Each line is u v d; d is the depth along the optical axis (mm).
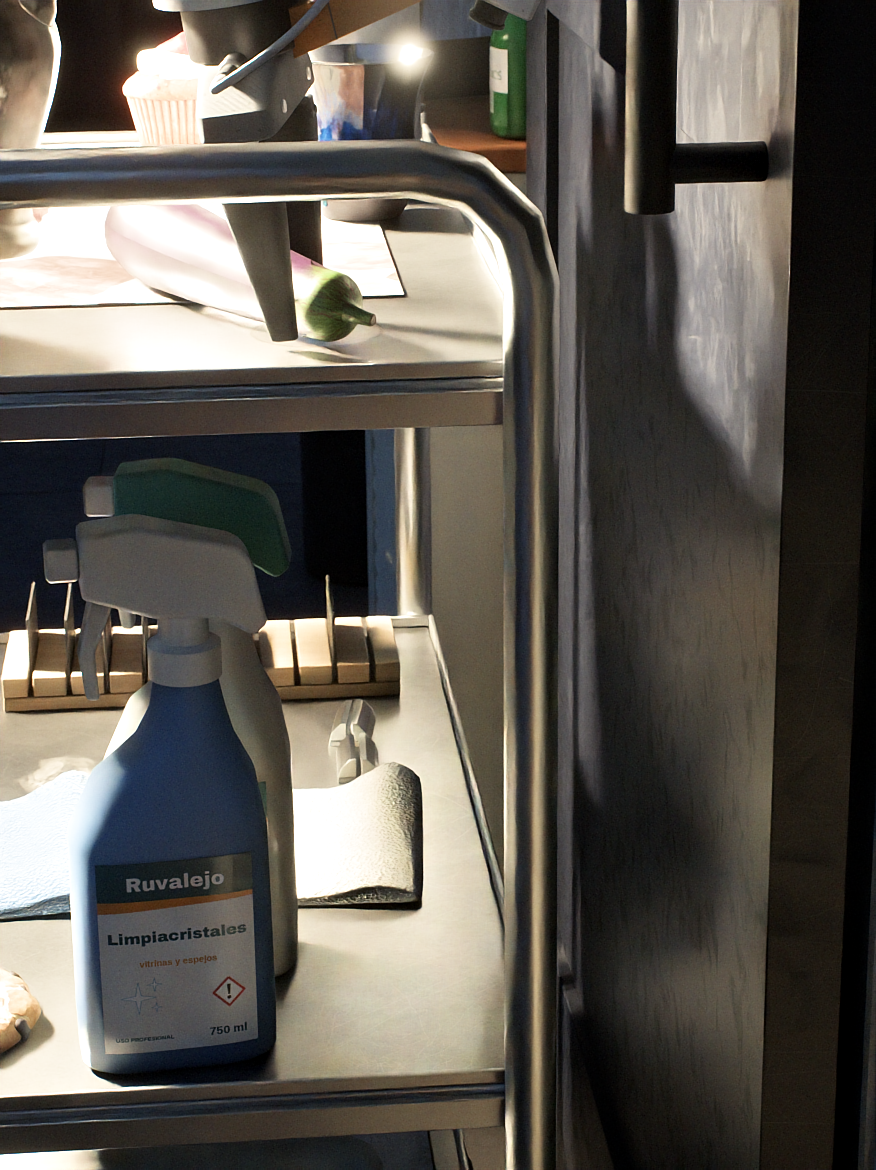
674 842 1488
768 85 1114
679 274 1400
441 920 1419
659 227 1457
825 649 1145
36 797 1552
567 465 1882
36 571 3545
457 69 2226
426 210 1501
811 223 1082
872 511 1170
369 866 1447
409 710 1710
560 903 2024
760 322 1149
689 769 1430
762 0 1119
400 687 1735
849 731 1159
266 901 1255
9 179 1066
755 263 1155
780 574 1132
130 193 1074
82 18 5536
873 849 1193
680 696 1449
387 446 2320
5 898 1430
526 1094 1228
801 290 1091
